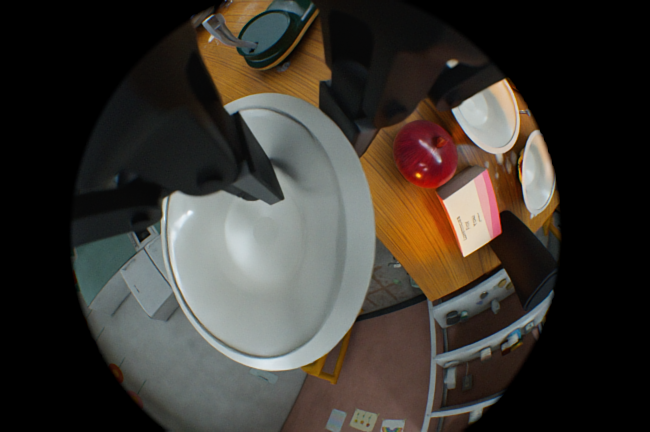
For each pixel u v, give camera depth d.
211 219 0.092
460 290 1.013
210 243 0.092
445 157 0.100
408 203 0.205
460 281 0.230
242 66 0.149
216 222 0.095
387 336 1.391
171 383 0.631
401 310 1.519
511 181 0.098
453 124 0.116
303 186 0.056
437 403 0.404
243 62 0.144
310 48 0.117
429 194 0.184
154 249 0.975
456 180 0.141
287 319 0.056
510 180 0.099
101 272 0.412
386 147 0.176
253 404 1.053
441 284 0.254
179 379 0.741
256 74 0.158
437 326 0.988
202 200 0.082
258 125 0.053
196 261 0.082
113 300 0.536
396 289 1.525
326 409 1.003
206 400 0.765
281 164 0.062
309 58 0.128
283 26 0.070
